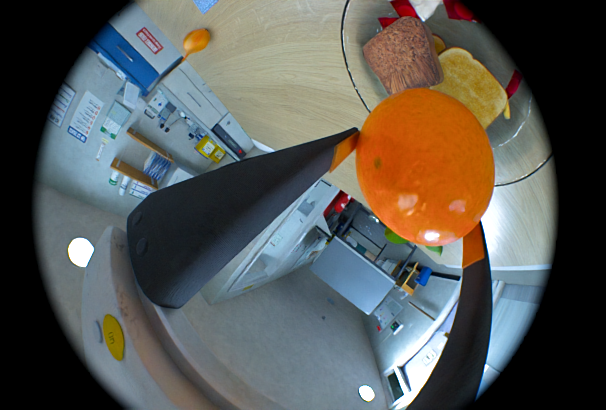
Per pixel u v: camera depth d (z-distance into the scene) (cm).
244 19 10.0
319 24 8.8
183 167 131.3
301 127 40.4
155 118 81.9
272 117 45.5
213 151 150.5
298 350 130.6
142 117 68.9
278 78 25.1
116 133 51.1
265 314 169.8
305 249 342.9
